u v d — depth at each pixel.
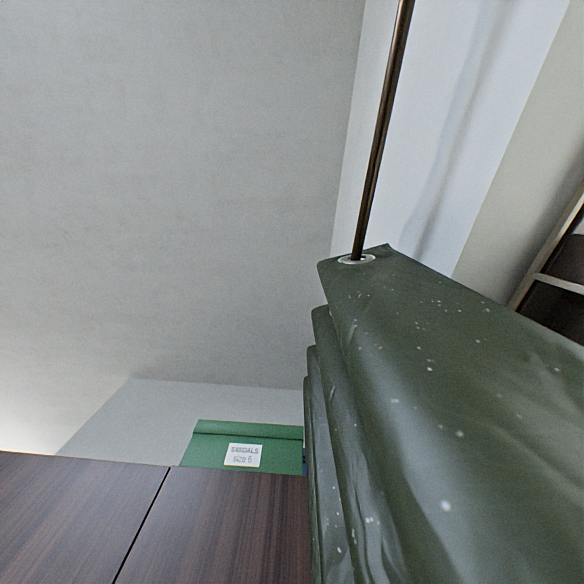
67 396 1.730
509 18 0.186
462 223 0.224
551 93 0.164
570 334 0.210
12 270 1.218
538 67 0.160
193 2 0.718
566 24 0.148
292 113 0.842
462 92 0.237
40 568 0.307
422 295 0.195
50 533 0.338
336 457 0.174
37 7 0.739
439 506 0.066
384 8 0.512
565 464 0.069
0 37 0.777
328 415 0.212
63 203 1.036
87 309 1.322
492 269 0.230
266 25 0.735
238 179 0.956
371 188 0.288
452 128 0.249
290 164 0.921
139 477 0.413
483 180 0.202
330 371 0.260
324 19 0.723
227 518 0.368
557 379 0.101
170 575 0.310
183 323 1.340
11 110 0.876
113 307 1.307
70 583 0.298
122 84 0.823
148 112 0.859
